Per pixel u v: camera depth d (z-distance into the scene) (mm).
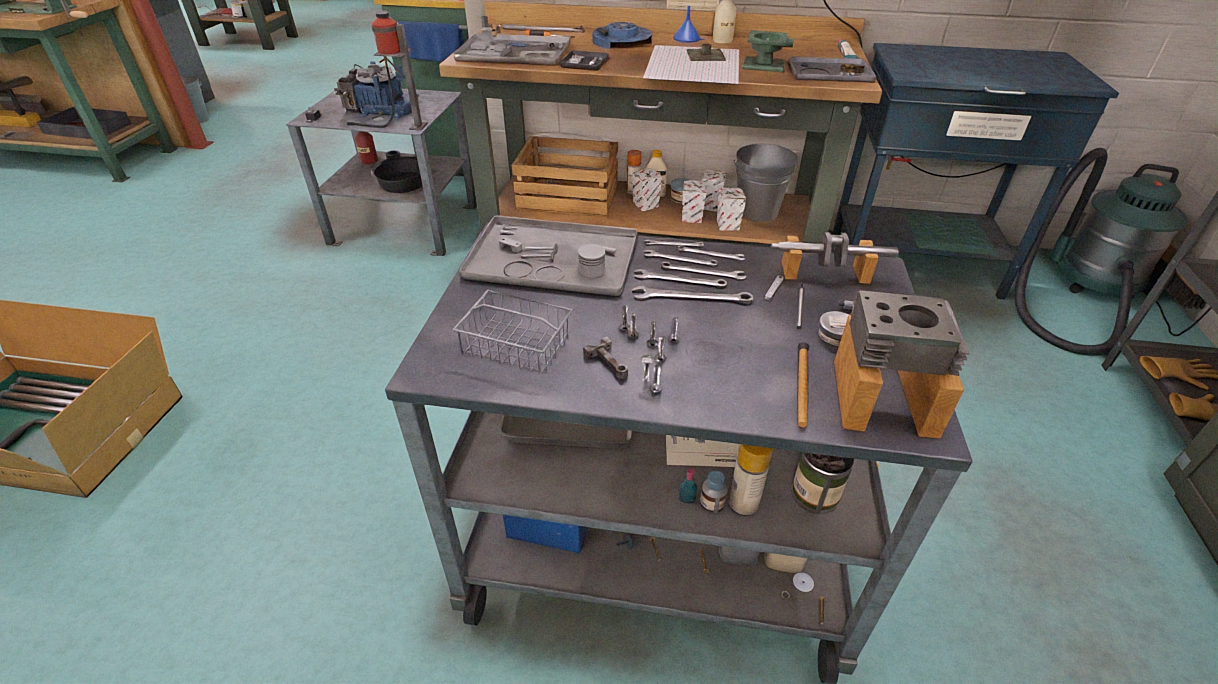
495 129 3168
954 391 991
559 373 1175
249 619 1676
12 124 3683
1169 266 2158
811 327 1283
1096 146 2772
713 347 1234
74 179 3604
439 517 1388
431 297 2768
